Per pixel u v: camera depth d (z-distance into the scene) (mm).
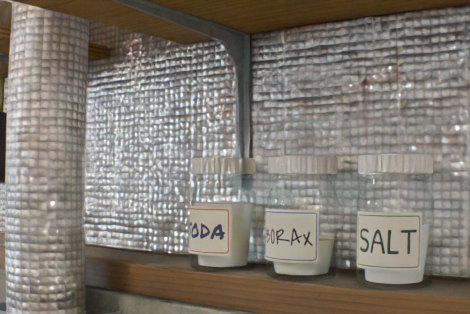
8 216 748
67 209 750
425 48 677
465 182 650
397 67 697
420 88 680
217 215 723
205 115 856
